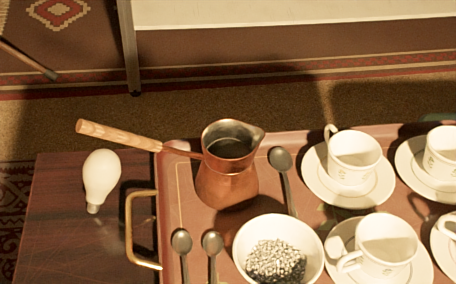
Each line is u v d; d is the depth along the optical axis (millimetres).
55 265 587
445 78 1773
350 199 643
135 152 702
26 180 1421
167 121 1597
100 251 600
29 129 1555
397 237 580
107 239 611
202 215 632
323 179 666
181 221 625
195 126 1587
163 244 591
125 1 1426
